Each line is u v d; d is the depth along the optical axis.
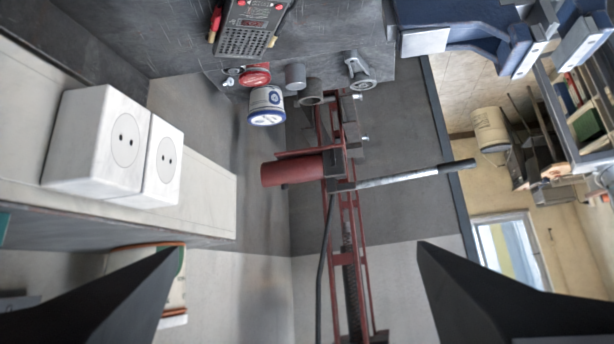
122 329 0.087
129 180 0.400
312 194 2.143
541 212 4.688
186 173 0.625
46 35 0.614
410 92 2.374
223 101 1.384
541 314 0.081
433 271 0.114
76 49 0.675
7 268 0.510
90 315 0.081
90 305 0.085
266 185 1.311
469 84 3.807
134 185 0.407
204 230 0.660
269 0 0.622
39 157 0.354
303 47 0.853
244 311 1.283
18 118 0.339
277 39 0.813
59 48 0.637
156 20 0.709
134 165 0.412
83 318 0.079
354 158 1.921
